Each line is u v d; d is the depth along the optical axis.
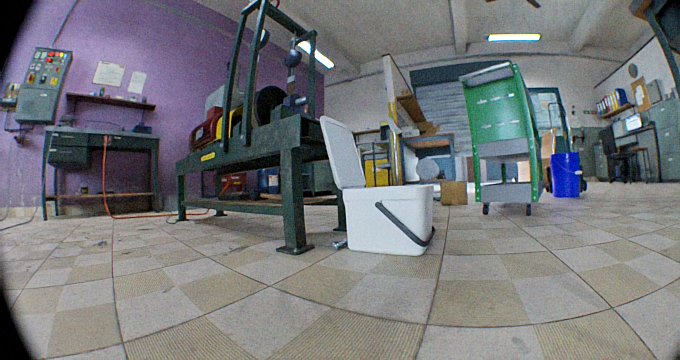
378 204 0.545
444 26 3.292
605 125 2.231
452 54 3.929
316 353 0.192
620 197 0.688
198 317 0.223
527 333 0.158
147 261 0.382
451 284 0.343
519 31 2.859
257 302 0.303
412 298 0.315
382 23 3.364
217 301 0.284
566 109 2.807
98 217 0.888
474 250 0.504
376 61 4.765
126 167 1.484
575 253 0.307
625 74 1.197
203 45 2.297
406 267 0.456
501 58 3.422
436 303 0.287
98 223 0.691
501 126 0.887
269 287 0.366
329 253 0.595
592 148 2.530
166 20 1.599
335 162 0.649
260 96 0.810
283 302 0.312
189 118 2.286
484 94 0.941
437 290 0.330
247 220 1.235
